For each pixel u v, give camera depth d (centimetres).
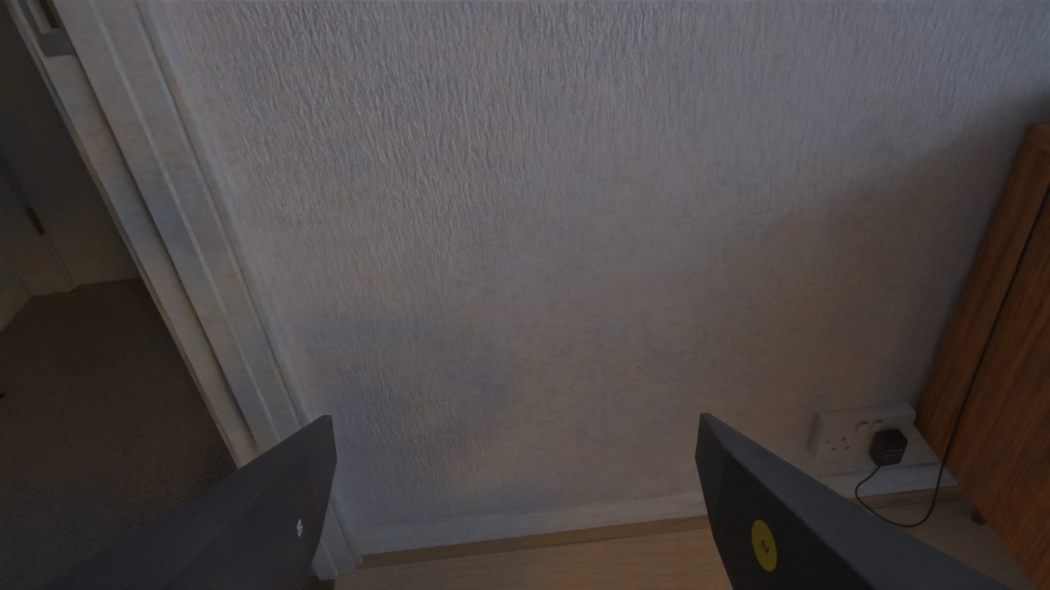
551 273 87.4
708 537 117.3
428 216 81.1
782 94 75.3
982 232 88.8
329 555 113.6
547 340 94.2
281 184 77.2
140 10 63.0
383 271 85.3
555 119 75.1
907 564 7.8
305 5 66.1
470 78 71.6
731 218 84.6
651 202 82.3
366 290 86.8
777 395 104.4
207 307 81.0
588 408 102.9
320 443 11.6
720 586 110.0
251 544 9.3
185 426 150.0
